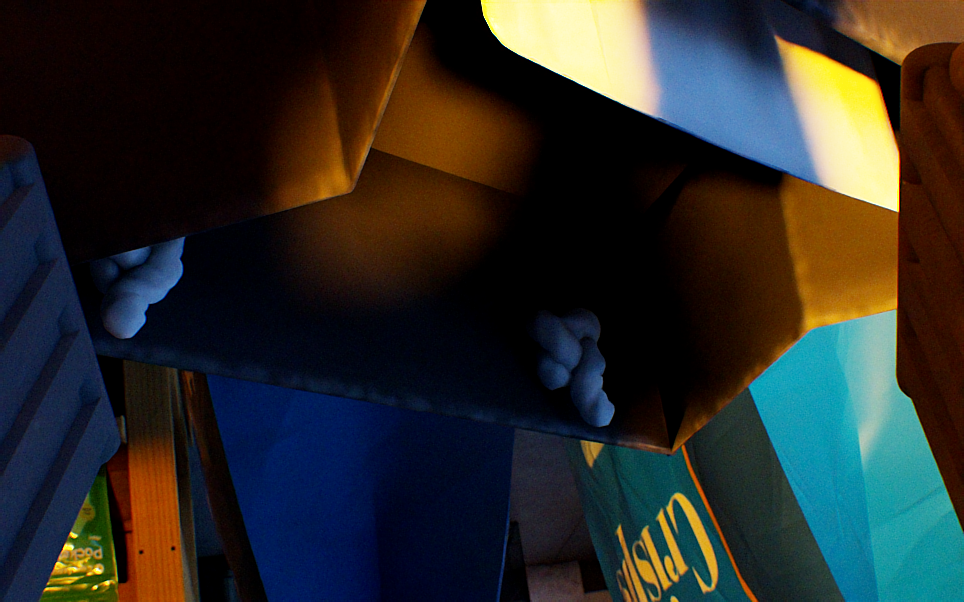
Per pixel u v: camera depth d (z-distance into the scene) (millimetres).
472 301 226
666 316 248
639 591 495
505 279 234
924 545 389
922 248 76
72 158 158
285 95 153
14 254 78
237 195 151
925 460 394
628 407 243
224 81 156
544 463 3994
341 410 381
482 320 226
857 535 390
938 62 76
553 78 268
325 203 212
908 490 394
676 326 244
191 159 154
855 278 204
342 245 211
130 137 157
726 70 142
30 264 82
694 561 438
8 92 162
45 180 158
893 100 214
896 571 393
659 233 252
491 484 367
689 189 243
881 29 139
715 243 232
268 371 192
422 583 371
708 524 419
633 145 264
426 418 380
